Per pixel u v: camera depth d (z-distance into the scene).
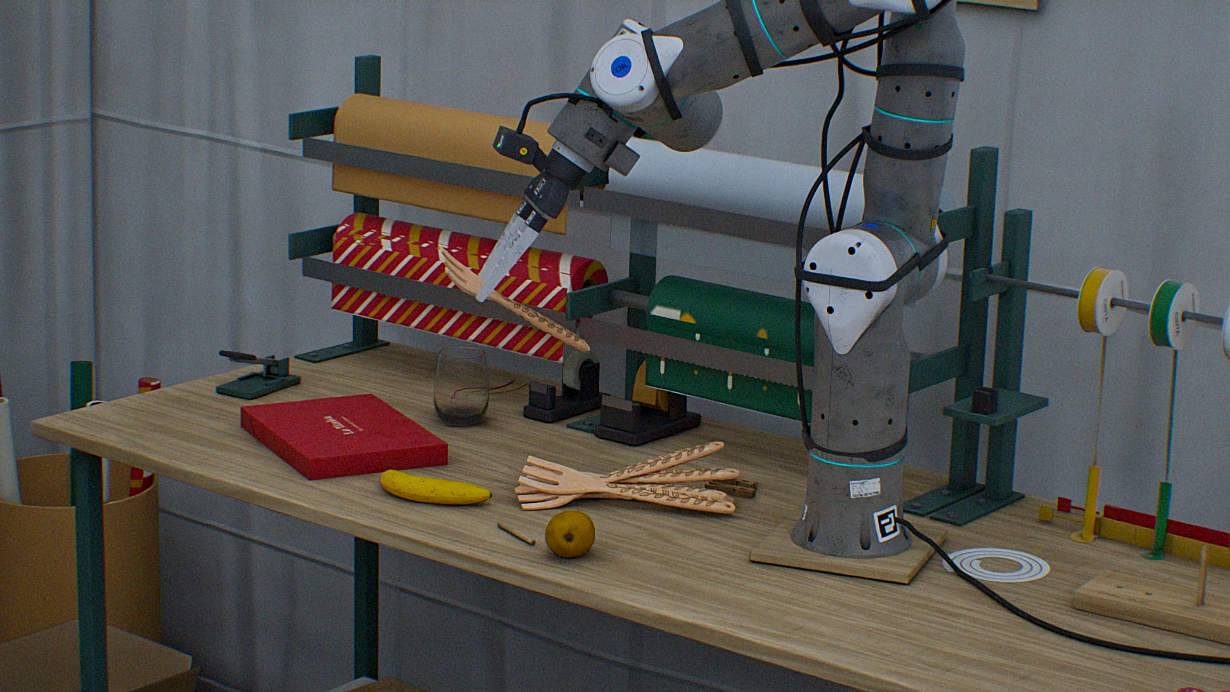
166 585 5.055
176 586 5.036
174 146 4.807
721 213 3.611
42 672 4.432
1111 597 3.127
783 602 3.148
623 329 3.762
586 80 3.386
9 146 4.767
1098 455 3.673
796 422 4.007
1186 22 3.461
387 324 4.533
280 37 4.568
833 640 3.024
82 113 4.894
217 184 4.746
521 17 4.214
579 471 3.566
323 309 4.624
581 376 3.947
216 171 4.742
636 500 3.528
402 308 4.074
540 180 3.434
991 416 3.383
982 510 3.521
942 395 3.829
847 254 3.184
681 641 4.233
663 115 3.262
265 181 4.660
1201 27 3.448
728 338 3.683
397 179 4.031
